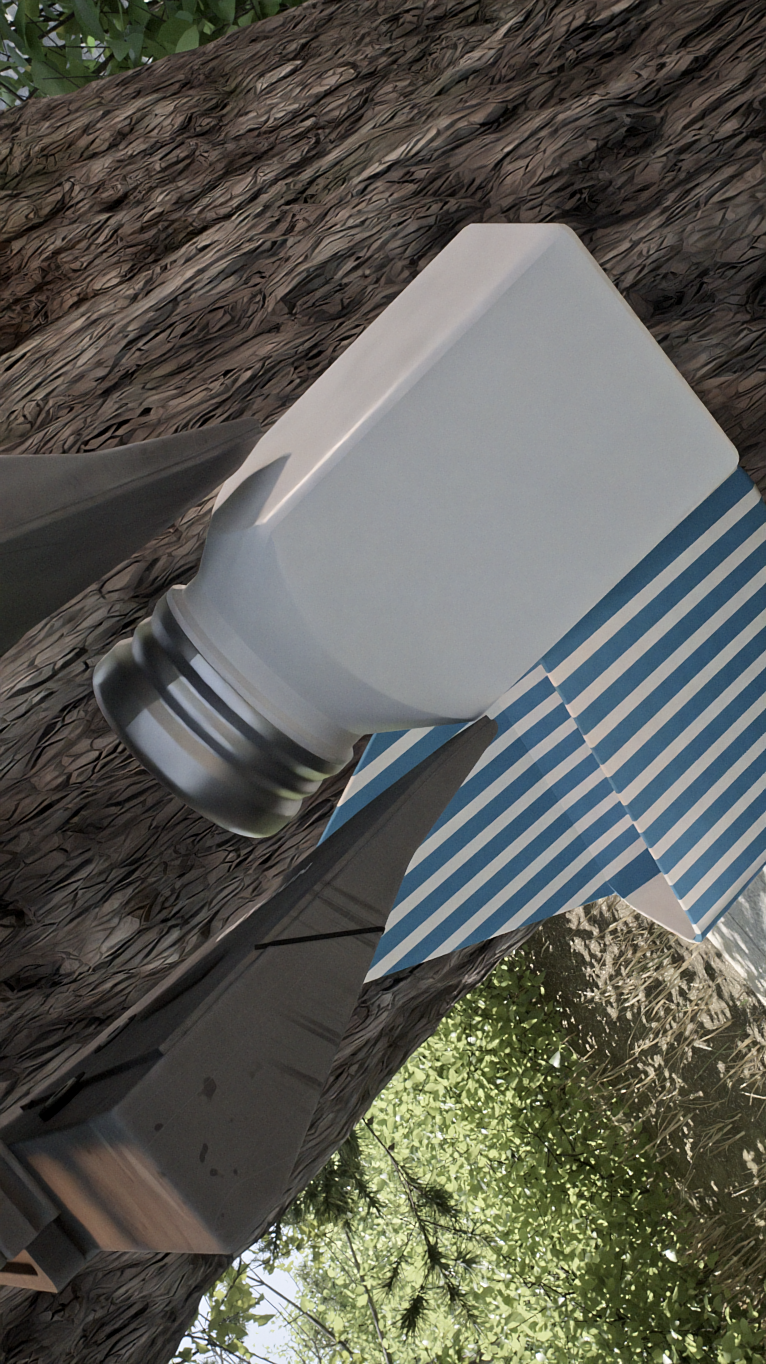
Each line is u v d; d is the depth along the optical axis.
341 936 0.138
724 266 0.552
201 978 0.144
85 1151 0.131
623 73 0.590
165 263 0.672
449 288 0.159
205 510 0.503
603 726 0.437
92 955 0.500
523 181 0.559
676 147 0.559
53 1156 0.142
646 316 0.548
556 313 0.145
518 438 0.151
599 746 0.437
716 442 0.159
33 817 0.489
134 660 0.166
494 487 0.152
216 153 0.993
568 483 0.155
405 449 0.147
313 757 0.166
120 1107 0.117
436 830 0.495
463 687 0.164
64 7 1.737
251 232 0.579
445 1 1.017
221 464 0.163
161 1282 0.587
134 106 0.996
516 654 0.164
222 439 0.158
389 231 0.548
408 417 0.145
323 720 0.165
